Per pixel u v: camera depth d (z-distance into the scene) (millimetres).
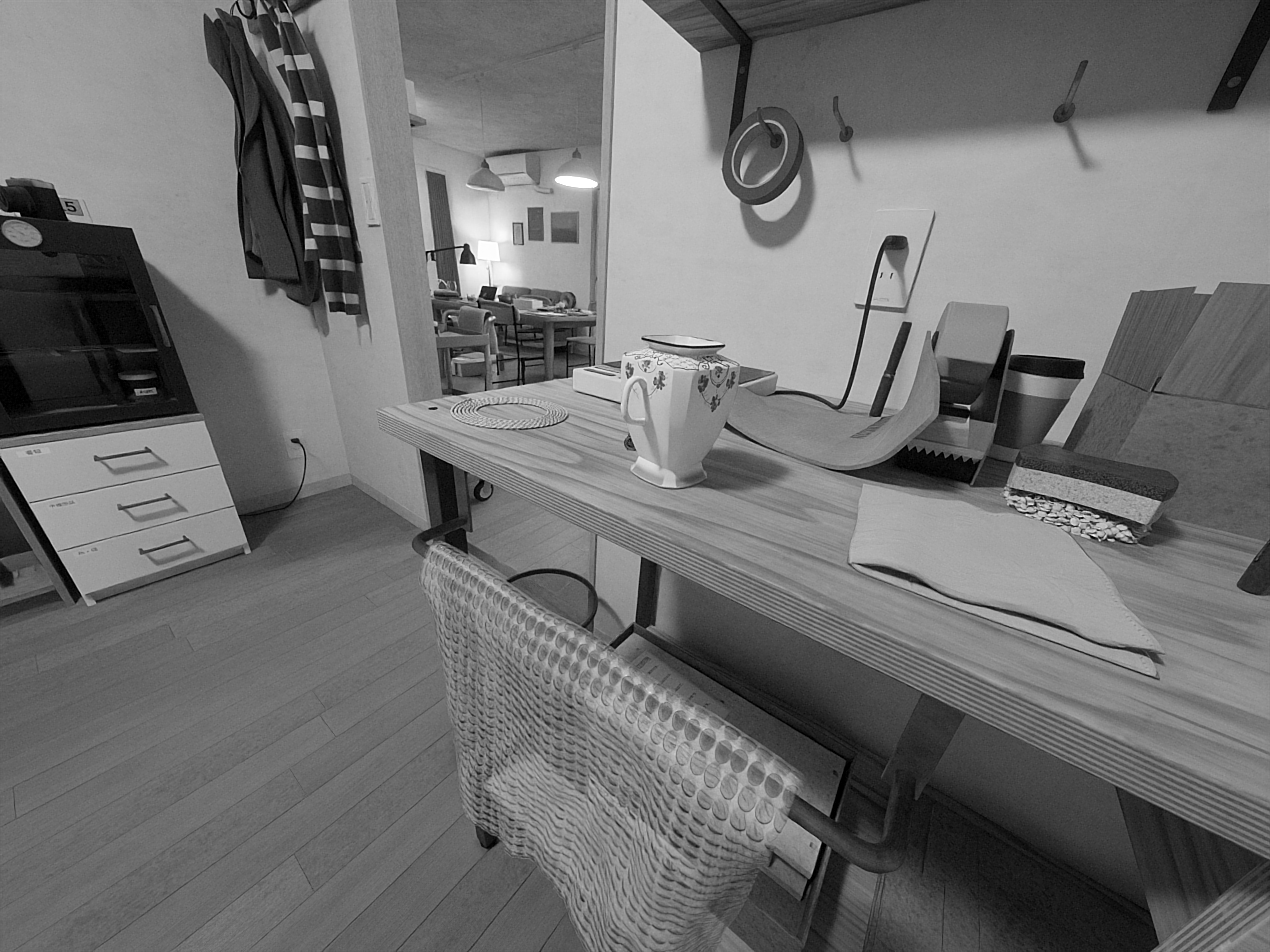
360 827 837
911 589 242
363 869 780
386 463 1802
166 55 1300
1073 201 495
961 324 392
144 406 1245
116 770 893
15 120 1141
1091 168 480
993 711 192
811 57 594
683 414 303
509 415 480
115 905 713
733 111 664
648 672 879
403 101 1231
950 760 773
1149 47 435
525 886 776
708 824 698
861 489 368
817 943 589
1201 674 202
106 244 1108
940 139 543
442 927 719
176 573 1433
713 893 592
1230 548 322
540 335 4388
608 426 471
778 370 746
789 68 612
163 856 774
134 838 794
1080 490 327
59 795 846
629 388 300
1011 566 254
